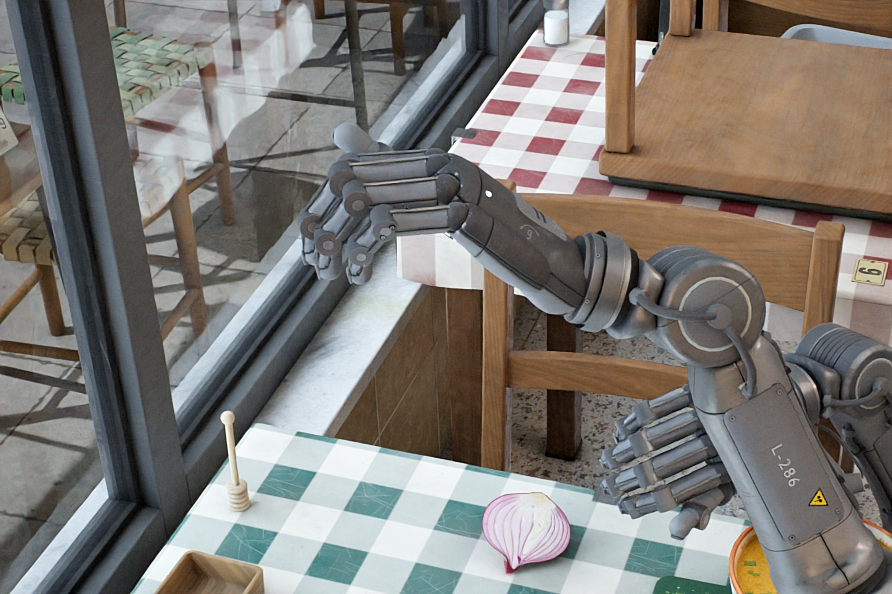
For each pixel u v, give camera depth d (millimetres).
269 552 1423
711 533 1426
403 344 2420
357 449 1542
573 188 1955
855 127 1958
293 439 1558
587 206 1744
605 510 1456
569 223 1758
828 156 1899
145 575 1405
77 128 1505
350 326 2150
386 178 970
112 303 1620
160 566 1413
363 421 2301
